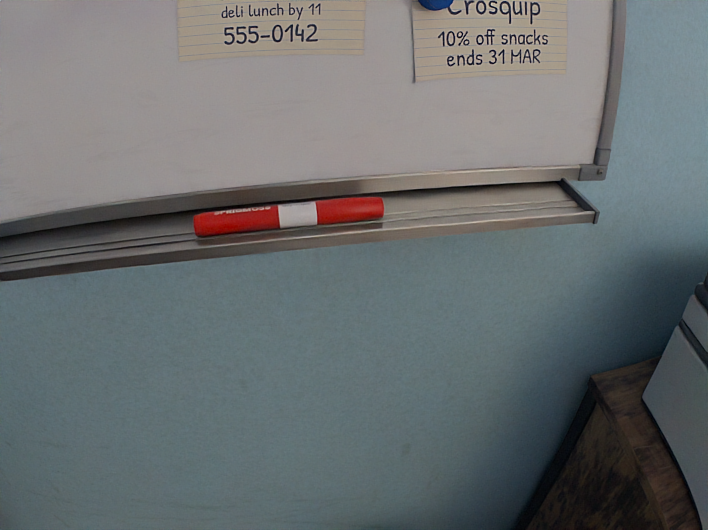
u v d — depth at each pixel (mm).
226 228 350
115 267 331
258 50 325
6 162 328
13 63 284
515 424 654
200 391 519
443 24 334
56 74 302
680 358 460
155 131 345
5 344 442
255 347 495
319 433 589
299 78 343
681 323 459
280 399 544
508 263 488
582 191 454
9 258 339
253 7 307
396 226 367
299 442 594
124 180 361
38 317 432
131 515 658
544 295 522
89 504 633
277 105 351
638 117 416
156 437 553
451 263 476
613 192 460
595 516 570
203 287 445
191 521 680
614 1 331
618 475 526
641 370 588
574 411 669
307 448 603
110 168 353
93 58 303
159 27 303
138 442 555
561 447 675
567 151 410
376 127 373
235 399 533
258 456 599
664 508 410
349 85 352
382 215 367
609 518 533
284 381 529
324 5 315
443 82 361
